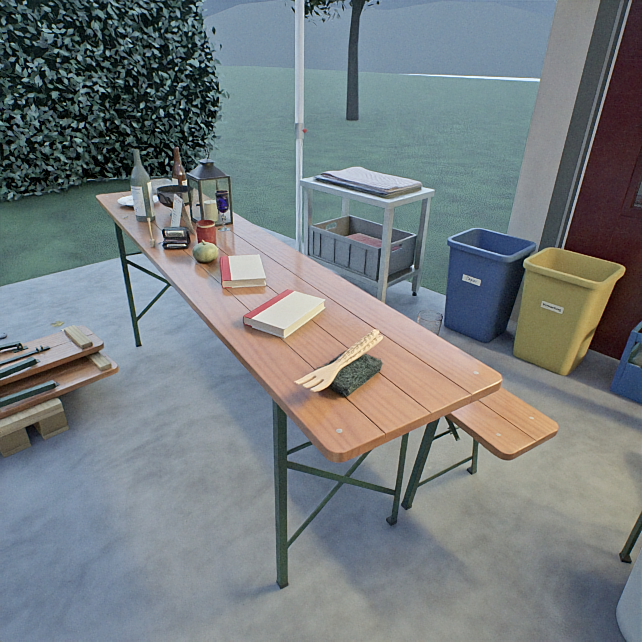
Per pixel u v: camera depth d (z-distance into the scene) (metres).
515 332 2.945
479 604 1.467
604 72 2.317
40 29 4.845
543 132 2.592
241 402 2.286
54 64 4.987
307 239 3.376
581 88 2.404
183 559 1.572
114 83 5.487
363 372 1.121
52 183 5.416
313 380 1.052
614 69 2.285
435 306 3.226
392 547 1.630
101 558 1.567
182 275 1.645
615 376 2.397
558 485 1.887
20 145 4.993
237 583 1.505
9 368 2.010
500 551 1.627
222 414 2.207
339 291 1.565
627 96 2.284
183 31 5.535
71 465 1.914
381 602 1.464
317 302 1.427
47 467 1.901
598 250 2.588
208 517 1.716
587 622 1.428
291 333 1.321
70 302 3.142
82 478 1.857
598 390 2.443
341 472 1.918
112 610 1.423
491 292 2.657
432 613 1.439
